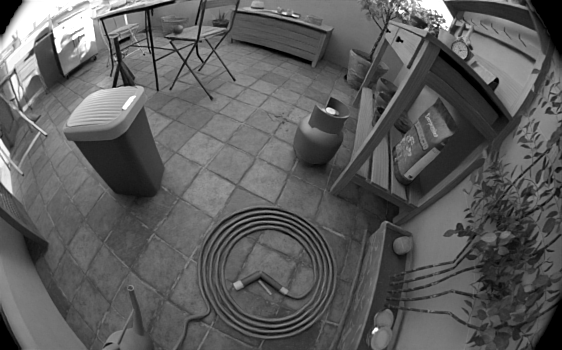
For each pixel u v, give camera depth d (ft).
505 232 0.619
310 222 2.856
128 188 2.343
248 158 3.395
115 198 2.436
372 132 2.162
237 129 3.766
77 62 4.198
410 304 1.807
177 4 7.025
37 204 1.720
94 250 1.882
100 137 1.393
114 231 2.157
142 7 2.136
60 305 1.088
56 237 1.664
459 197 1.820
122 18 6.034
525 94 0.577
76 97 3.616
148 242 2.240
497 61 1.065
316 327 2.027
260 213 2.801
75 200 2.158
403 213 2.940
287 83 5.247
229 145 3.484
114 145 1.592
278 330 1.911
